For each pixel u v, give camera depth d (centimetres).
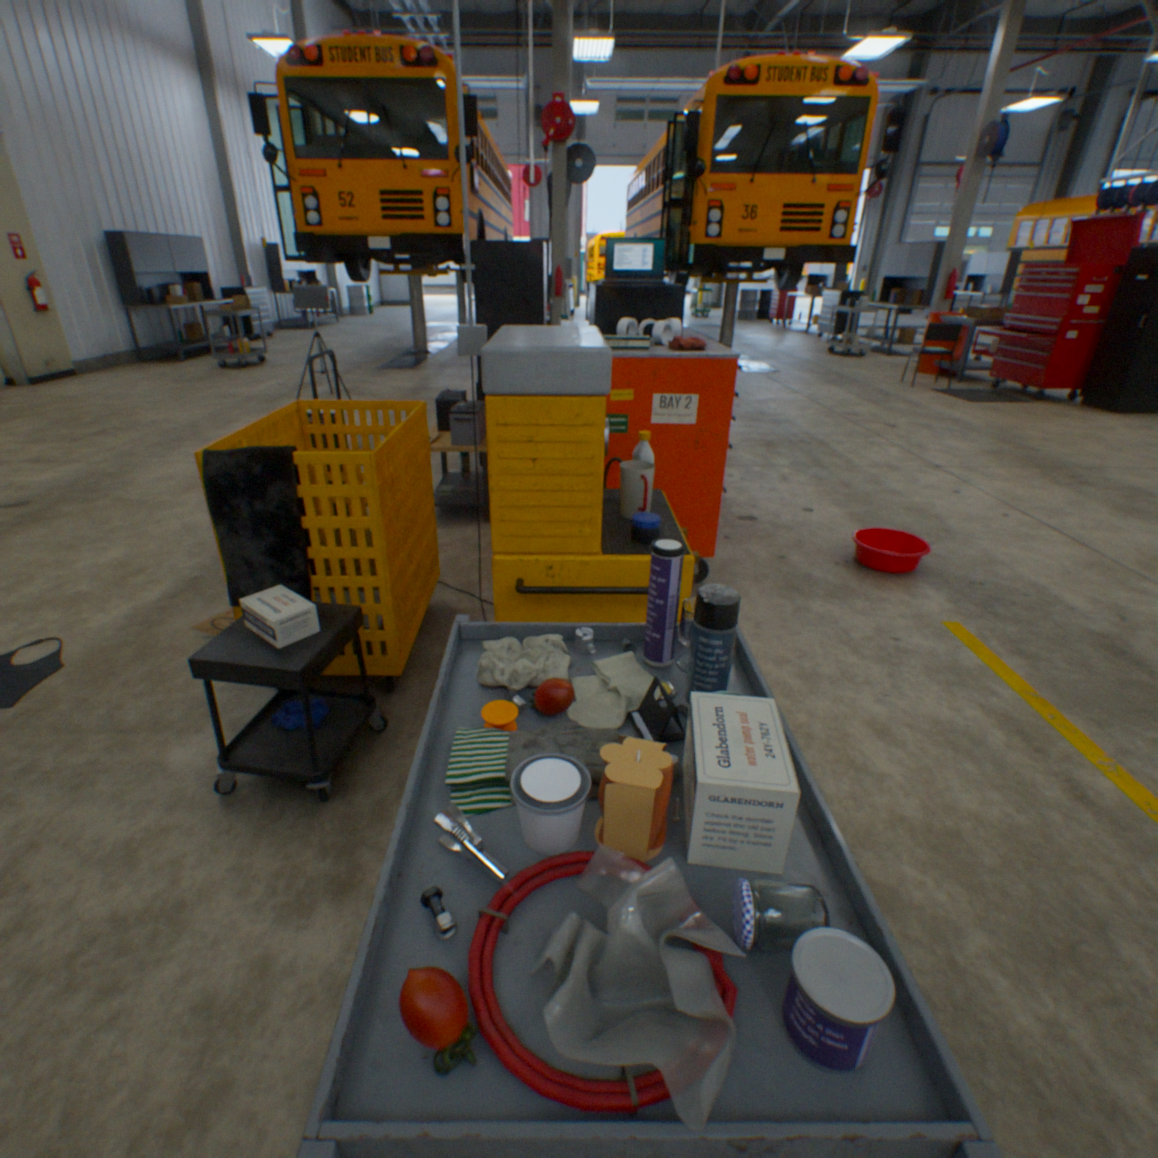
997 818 193.5
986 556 369.5
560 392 161.9
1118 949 156.5
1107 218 762.5
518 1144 50.1
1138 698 248.1
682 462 298.1
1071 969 151.9
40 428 636.9
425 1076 56.5
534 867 73.9
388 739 223.8
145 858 178.4
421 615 268.8
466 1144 50.1
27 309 849.4
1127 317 717.6
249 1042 136.5
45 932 158.6
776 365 1079.4
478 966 63.5
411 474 250.6
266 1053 134.6
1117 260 755.9
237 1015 141.4
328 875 173.9
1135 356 708.2
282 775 190.2
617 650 119.2
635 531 188.5
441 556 364.3
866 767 212.9
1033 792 203.2
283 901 166.7
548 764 79.4
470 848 74.8
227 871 174.8
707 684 100.0
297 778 189.7
